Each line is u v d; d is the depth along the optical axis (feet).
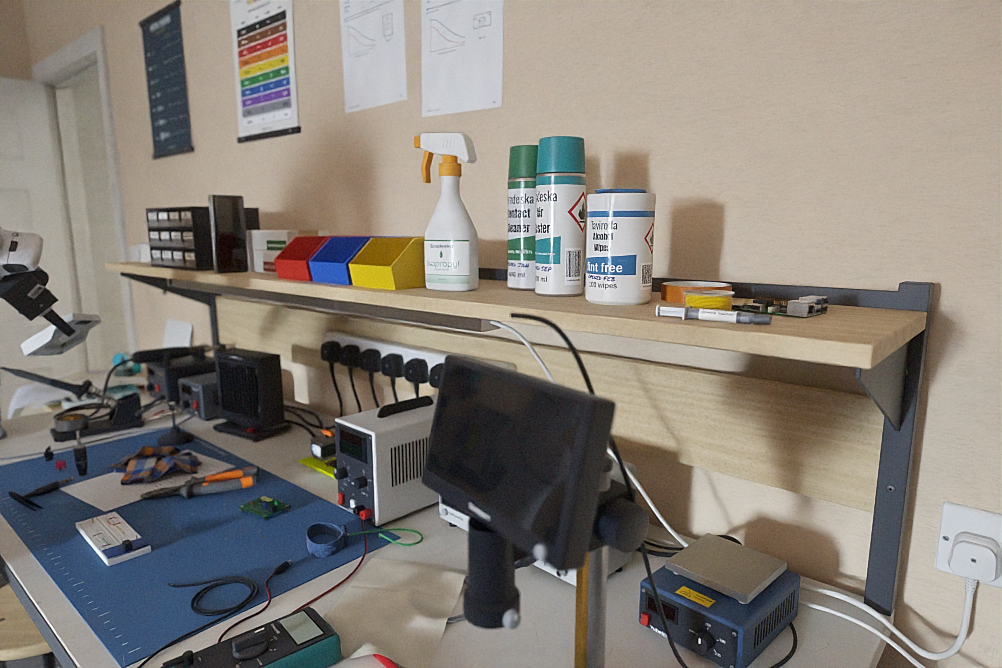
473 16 3.666
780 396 2.674
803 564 2.837
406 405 3.443
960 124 2.255
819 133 2.558
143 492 3.630
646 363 3.096
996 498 2.334
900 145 2.382
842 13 2.448
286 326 5.293
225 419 4.747
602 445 1.258
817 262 2.628
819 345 1.715
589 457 1.240
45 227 9.312
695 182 2.927
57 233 9.436
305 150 4.987
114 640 2.337
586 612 1.711
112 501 3.511
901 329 1.908
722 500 3.053
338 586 2.698
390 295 2.912
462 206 2.960
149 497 3.531
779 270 2.733
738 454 2.832
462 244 2.923
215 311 6.116
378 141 4.385
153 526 3.227
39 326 9.392
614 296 2.438
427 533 3.163
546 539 1.269
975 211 2.260
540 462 1.313
